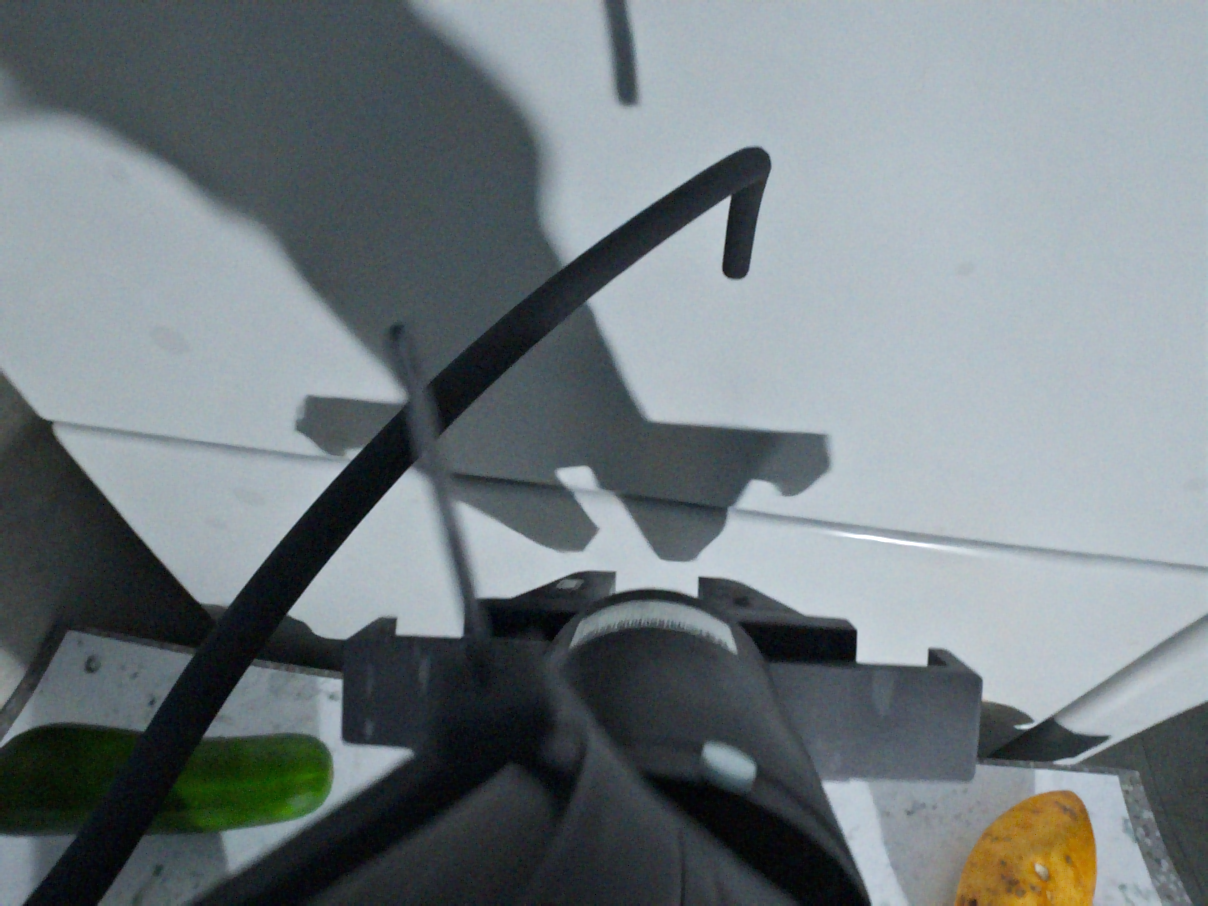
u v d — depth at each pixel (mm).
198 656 58
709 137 152
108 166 174
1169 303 167
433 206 174
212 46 147
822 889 81
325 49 146
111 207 185
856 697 170
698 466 242
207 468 282
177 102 159
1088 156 143
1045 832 311
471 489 272
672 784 82
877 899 336
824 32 133
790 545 274
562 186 165
